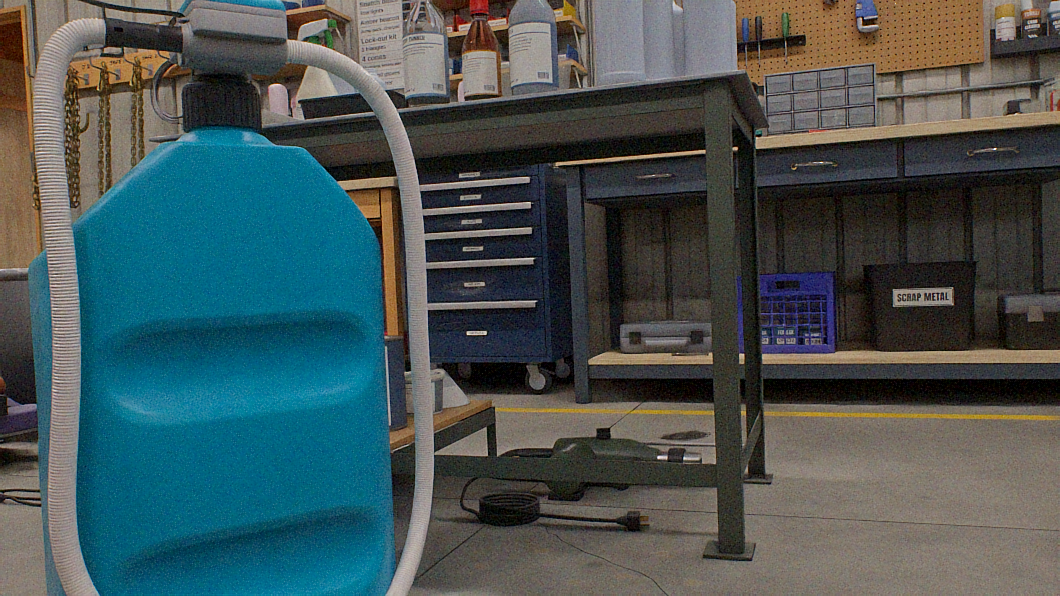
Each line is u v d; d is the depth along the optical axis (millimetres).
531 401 3196
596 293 3698
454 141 1924
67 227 898
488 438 2146
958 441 2216
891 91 3270
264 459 1031
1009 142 2607
